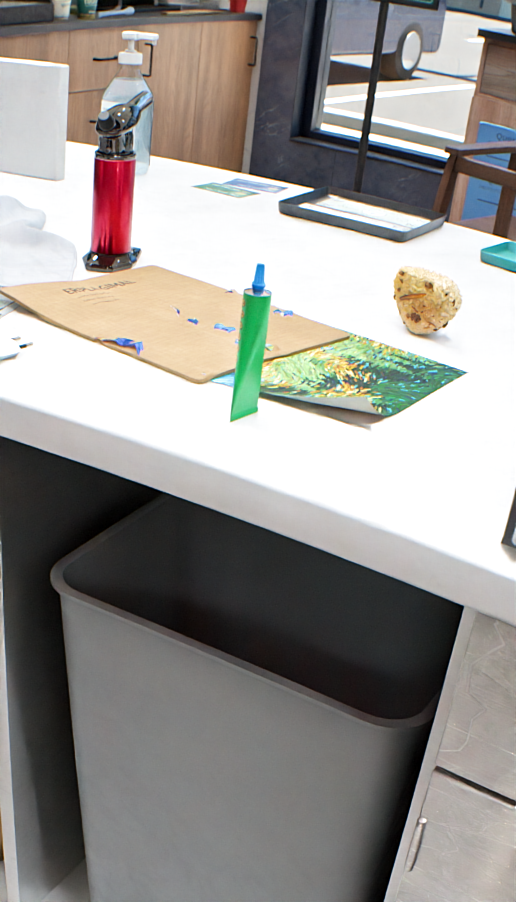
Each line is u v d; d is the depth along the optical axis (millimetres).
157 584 1258
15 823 1282
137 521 1164
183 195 1424
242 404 863
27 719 1206
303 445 848
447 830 919
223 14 4009
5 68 1358
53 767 1305
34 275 1101
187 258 1193
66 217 1294
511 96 3484
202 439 838
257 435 853
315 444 851
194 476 826
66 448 872
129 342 961
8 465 974
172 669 1048
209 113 4300
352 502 787
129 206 1099
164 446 825
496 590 753
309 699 970
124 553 1169
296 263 1218
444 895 965
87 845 1321
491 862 915
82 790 1255
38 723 1230
